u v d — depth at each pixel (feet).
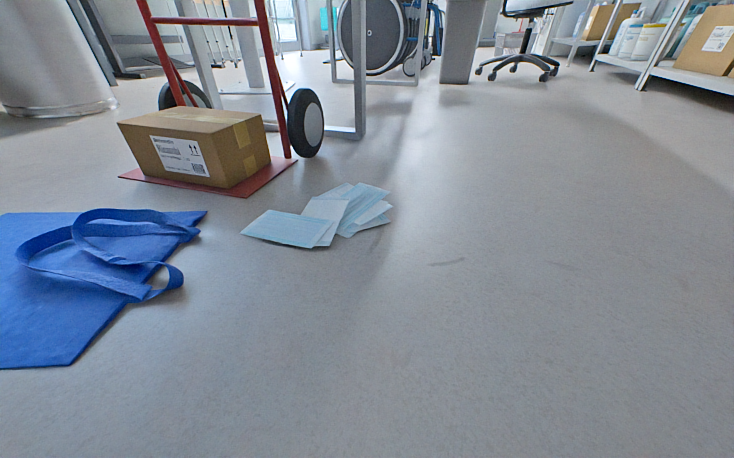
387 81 7.002
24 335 1.283
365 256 1.738
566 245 1.821
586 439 0.972
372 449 0.942
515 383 1.116
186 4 3.395
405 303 1.437
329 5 6.513
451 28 6.482
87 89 4.424
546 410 1.040
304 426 0.996
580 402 1.064
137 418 1.028
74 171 2.771
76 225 1.740
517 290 1.508
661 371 1.164
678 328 1.326
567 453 0.940
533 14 7.037
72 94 4.301
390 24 7.595
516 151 3.218
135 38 8.382
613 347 1.245
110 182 2.583
